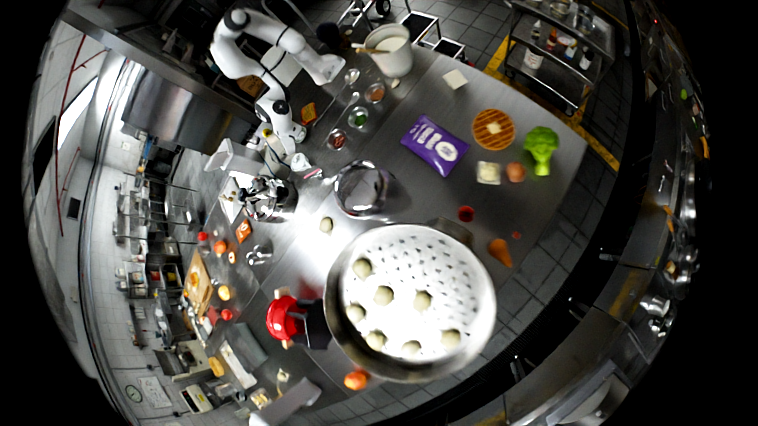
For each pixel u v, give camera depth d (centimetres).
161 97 139.5
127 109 111.3
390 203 71.0
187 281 138.1
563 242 103.7
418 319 55.1
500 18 159.7
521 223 61.5
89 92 137.9
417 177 81.7
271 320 68.2
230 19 53.9
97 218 181.8
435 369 45.2
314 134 108.6
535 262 110.4
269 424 36.7
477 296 50.2
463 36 173.1
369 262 66.2
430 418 97.0
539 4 70.4
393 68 89.3
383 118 94.1
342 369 71.7
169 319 192.0
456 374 106.9
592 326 45.2
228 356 100.3
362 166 67.7
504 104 73.0
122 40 70.8
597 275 80.9
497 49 155.8
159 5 207.1
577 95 103.3
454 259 56.1
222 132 222.3
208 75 207.4
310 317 66.8
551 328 87.7
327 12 276.8
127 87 252.8
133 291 179.7
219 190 274.6
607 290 51.5
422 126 80.3
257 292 101.3
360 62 108.7
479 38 165.6
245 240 113.6
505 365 94.0
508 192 66.1
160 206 396.5
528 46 99.8
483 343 38.7
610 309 39.9
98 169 237.6
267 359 88.2
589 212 97.7
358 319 60.1
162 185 452.2
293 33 79.7
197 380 150.4
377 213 67.8
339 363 73.2
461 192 73.4
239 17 55.7
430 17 134.9
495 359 99.3
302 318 67.9
